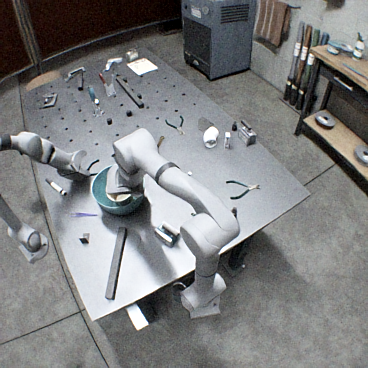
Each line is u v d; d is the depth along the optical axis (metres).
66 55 3.678
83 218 0.973
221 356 1.376
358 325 1.386
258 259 1.745
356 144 2.063
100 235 0.931
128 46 3.666
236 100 2.755
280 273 1.675
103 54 3.557
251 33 2.682
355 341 1.322
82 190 1.049
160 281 0.831
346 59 1.669
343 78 1.657
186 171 1.091
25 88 3.184
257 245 1.806
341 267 1.657
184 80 1.486
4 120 2.781
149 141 0.513
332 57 1.664
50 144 0.809
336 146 2.046
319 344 1.355
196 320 1.521
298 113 2.623
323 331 1.404
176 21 3.868
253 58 2.983
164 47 3.575
